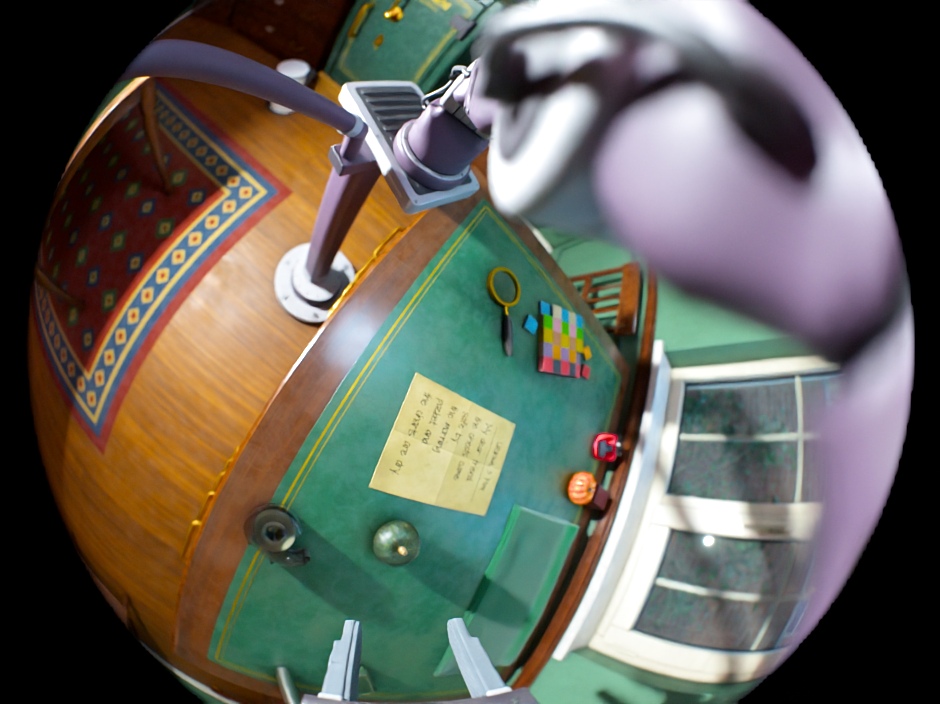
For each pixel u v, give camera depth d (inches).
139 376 25.36
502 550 19.44
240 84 3.99
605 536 25.37
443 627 15.64
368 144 13.79
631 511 25.43
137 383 25.00
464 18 23.98
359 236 50.84
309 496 12.64
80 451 13.67
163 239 28.26
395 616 13.85
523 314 23.86
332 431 13.97
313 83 44.38
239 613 8.29
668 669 11.91
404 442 16.34
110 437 19.83
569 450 25.97
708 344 29.91
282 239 41.93
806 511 12.36
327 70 36.40
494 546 19.40
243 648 7.28
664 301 39.75
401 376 16.80
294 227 43.29
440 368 18.48
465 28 25.00
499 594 18.82
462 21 24.39
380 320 16.40
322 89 40.24
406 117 14.44
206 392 32.66
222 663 5.52
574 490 24.17
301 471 12.64
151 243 26.76
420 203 14.61
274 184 40.78
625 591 22.48
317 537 12.41
